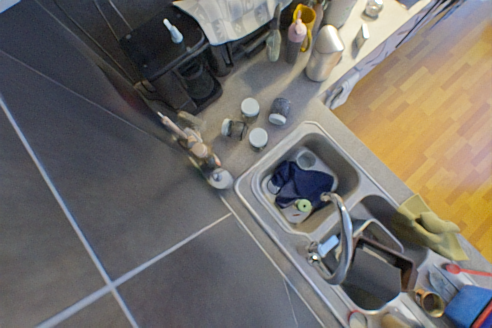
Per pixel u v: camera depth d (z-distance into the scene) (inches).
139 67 20.22
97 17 22.61
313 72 30.48
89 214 5.95
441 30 74.56
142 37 20.96
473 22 74.88
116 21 24.17
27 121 6.51
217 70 30.90
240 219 28.04
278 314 13.93
